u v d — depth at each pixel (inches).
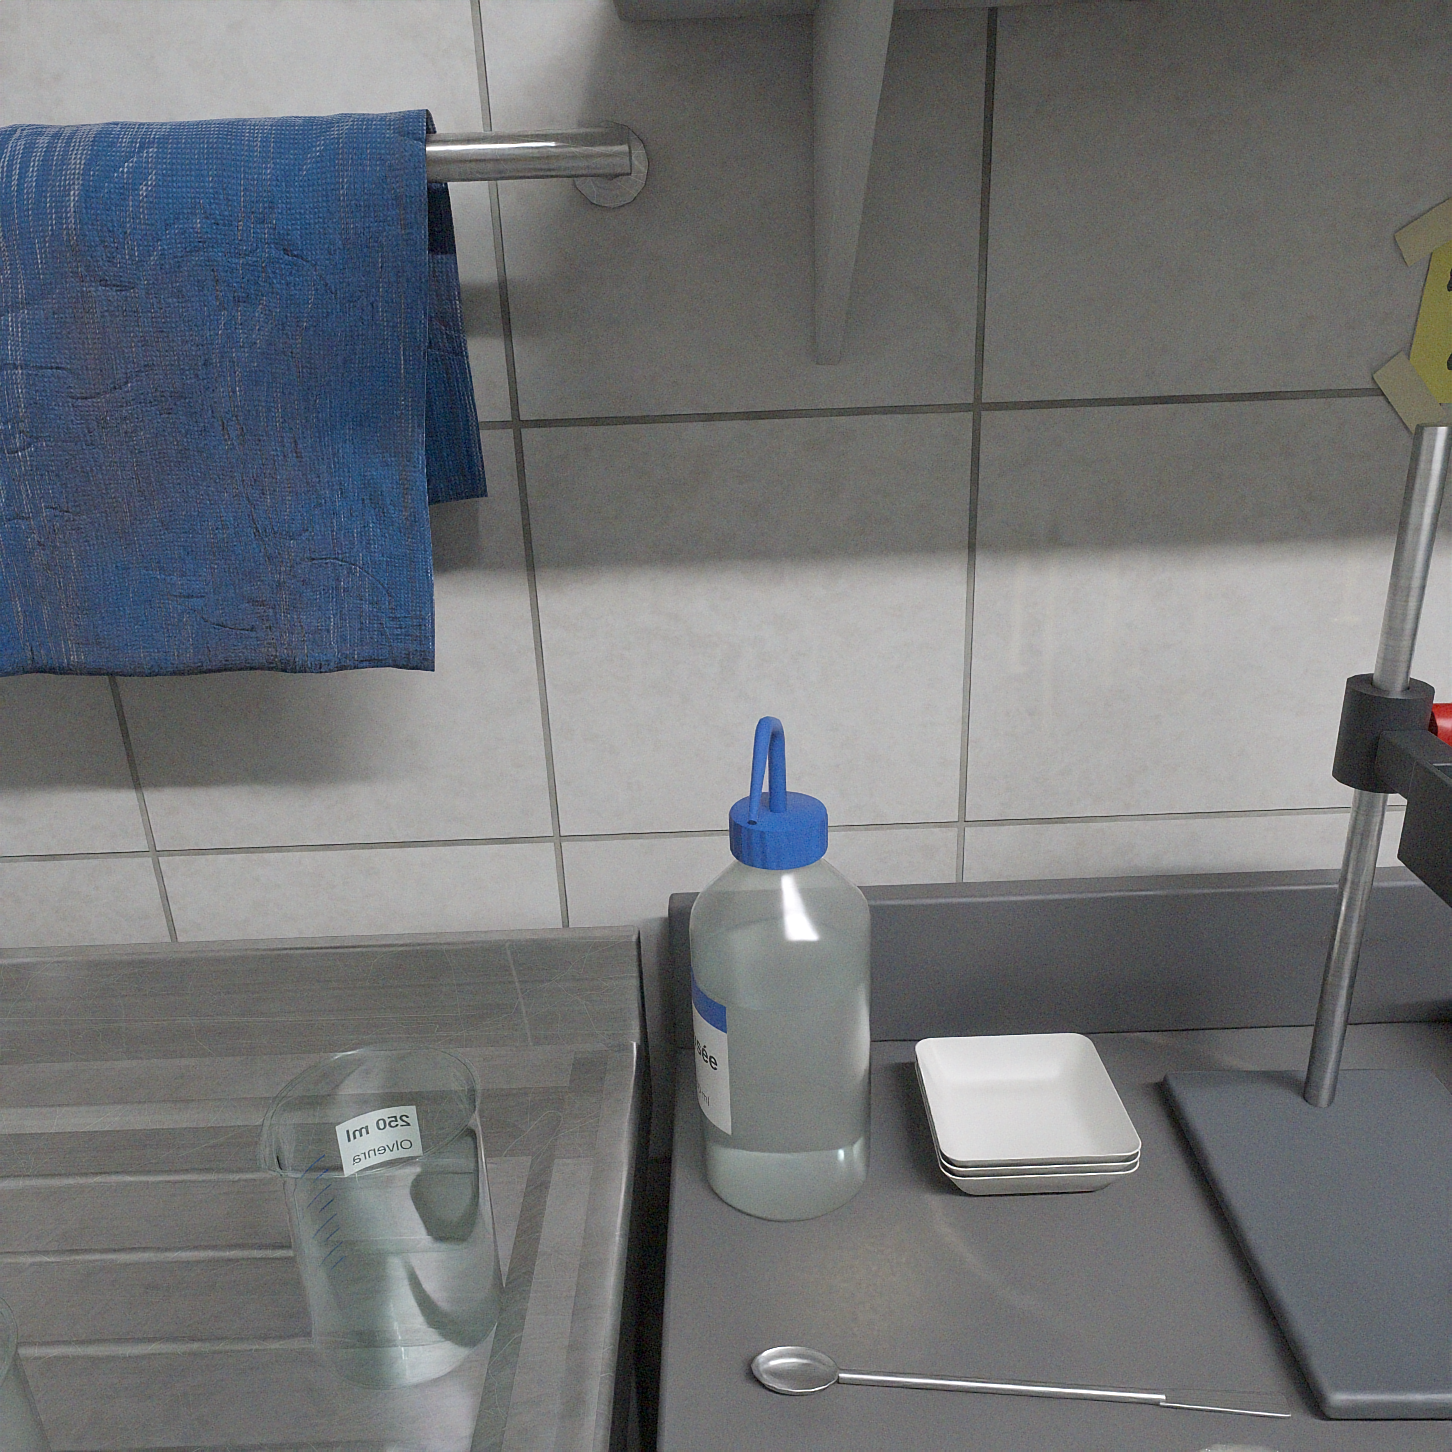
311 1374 16.64
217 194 16.24
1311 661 21.87
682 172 18.81
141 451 17.44
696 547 20.98
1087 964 22.42
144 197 16.18
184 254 16.46
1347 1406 14.96
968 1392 15.82
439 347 18.39
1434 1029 22.82
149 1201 19.94
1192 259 19.35
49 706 21.93
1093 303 19.58
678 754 22.40
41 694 21.84
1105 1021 22.89
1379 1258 16.99
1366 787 17.63
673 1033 24.66
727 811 22.84
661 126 18.57
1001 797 22.80
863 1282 17.61
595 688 21.91
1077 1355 16.30
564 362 19.83
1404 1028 22.88
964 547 21.03
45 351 16.70
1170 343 19.82
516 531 20.85
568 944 22.34
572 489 20.59
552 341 19.71
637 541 20.93
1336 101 18.54
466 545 20.93
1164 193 18.99
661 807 22.80
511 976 22.57
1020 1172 18.52
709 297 19.49
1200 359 19.92
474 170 16.60
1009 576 21.23
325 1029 22.96
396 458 17.62
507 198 18.92
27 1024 22.84
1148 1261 17.78
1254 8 18.07
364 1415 16.00
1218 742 22.43
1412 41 18.26
